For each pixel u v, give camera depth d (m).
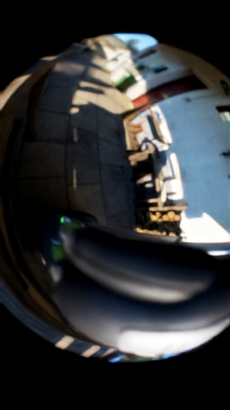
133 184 1.510
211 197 0.990
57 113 0.575
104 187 1.060
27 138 0.392
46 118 0.495
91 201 0.917
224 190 0.846
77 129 0.790
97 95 0.973
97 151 1.005
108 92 1.174
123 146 1.395
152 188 1.592
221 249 0.128
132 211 1.431
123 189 1.311
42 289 0.267
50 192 0.611
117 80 1.253
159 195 1.161
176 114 1.064
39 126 0.463
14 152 0.331
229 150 0.662
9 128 0.149
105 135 1.109
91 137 0.938
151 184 1.595
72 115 0.715
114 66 1.098
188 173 1.175
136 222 1.489
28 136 0.381
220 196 0.896
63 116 0.635
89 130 0.912
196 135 0.971
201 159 1.012
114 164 1.211
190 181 1.173
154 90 1.385
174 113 1.079
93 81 0.851
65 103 0.607
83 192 0.855
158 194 1.168
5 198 0.231
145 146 1.560
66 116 0.662
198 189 1.108
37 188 0.525
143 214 1.404
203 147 0.951
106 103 1.133
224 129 0.638
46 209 0.575
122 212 1.264
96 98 0.958
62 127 0.653
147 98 1.590
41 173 0.549
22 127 0.327
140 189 1.501
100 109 1.035
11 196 0.345
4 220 0.209
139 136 1.600
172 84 1.045
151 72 0.938
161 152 1.394
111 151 1.183
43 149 0.542
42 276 0.407
